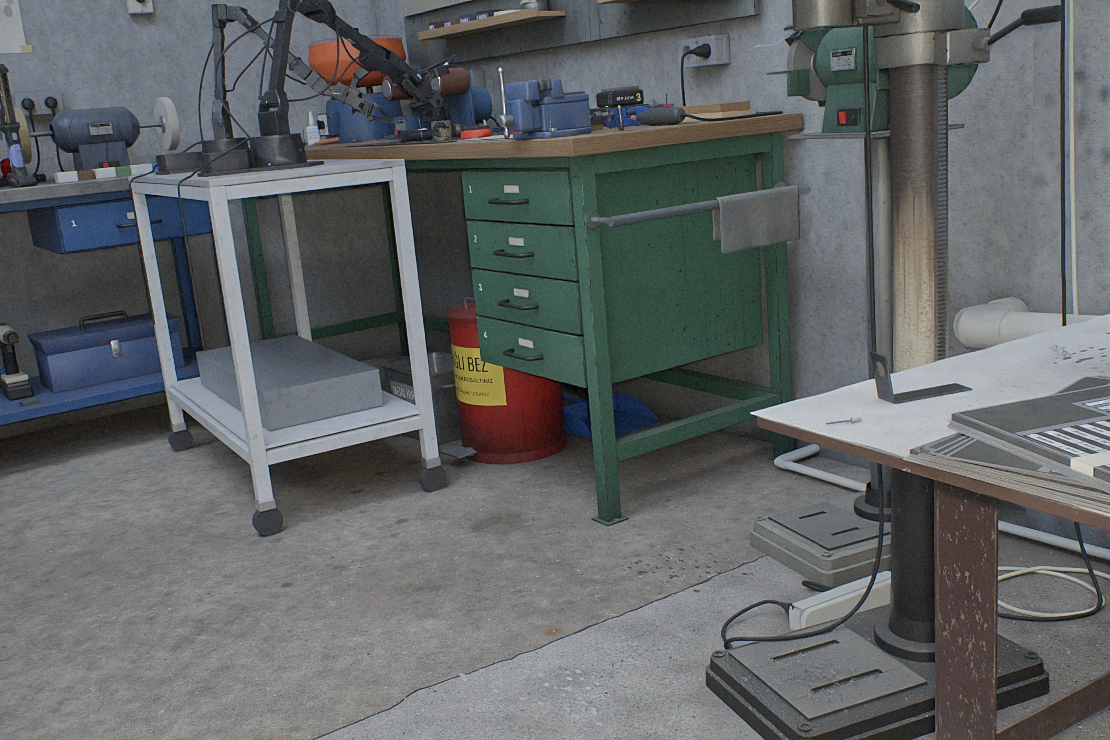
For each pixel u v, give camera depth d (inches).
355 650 80.81
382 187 174.14
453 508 108.05
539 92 96.59
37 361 142.51
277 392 108.48
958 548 44.01
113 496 120.95
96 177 133.63
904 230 63.60
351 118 153.27
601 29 125.78
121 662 82.17
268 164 106.67
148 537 107.53
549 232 98.50
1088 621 75.58
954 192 94.38
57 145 141.55
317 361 119.88
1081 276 82.56
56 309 151.32
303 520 108.41
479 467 119.78
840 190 104.37
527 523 102.47
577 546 96.14
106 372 140.82
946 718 46.38
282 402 108.90
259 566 97.95
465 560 95.27
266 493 104.09
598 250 95.43
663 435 102.94
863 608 78.54
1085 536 86.69
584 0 127.19
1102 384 38.33
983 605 43.48
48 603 94.01
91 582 97.71
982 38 58.89
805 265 109.89
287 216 137.91
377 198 176.47
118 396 136.06
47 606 93.41
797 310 112.01
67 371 138.09
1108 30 77.23
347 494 114.85
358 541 101.73
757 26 108.58
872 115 80.62
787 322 110.38
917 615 68.55
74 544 107.41
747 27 109.67
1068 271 83.31
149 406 160.36
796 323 112.50
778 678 67.21
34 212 139.63
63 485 126.48
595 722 68.69
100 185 129.77
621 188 97.98
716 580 87.06
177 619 88.66
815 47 87.52
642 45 122.85
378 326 175.99
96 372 140.11
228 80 160.23
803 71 86.99
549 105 95.44
